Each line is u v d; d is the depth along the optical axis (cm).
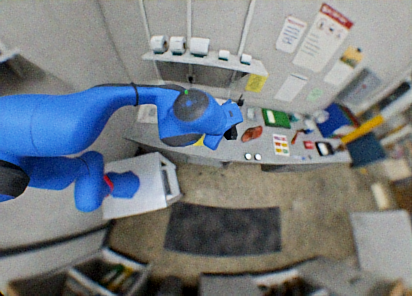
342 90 69.4
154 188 54.2
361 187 105.5
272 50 61.0
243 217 93.4
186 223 84.8
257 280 44.6
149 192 52.1
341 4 29.0
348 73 56.8
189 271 53.4
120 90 18.1
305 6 36.9
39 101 6.6
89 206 19.6
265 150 75.2
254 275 52.0
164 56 55.5
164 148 67.8
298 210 96.5
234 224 88.2
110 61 65.6
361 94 59.1
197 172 123.9
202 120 17.8
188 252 65.7
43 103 6.9
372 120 104.9
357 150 128.5
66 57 33.3
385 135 88.1
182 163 128.7
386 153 76.1
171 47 53.0
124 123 94.7
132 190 47.2
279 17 45.0
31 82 18.9
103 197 26.0
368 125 111.2
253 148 75.5
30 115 5.3
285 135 85.9
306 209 96.3
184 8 47.6
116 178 37.4
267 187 117.5
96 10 40.0
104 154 70.0
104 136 70.3
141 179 55.9
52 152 7.5
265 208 100.1
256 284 42.0
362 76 50.5
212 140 35.2
